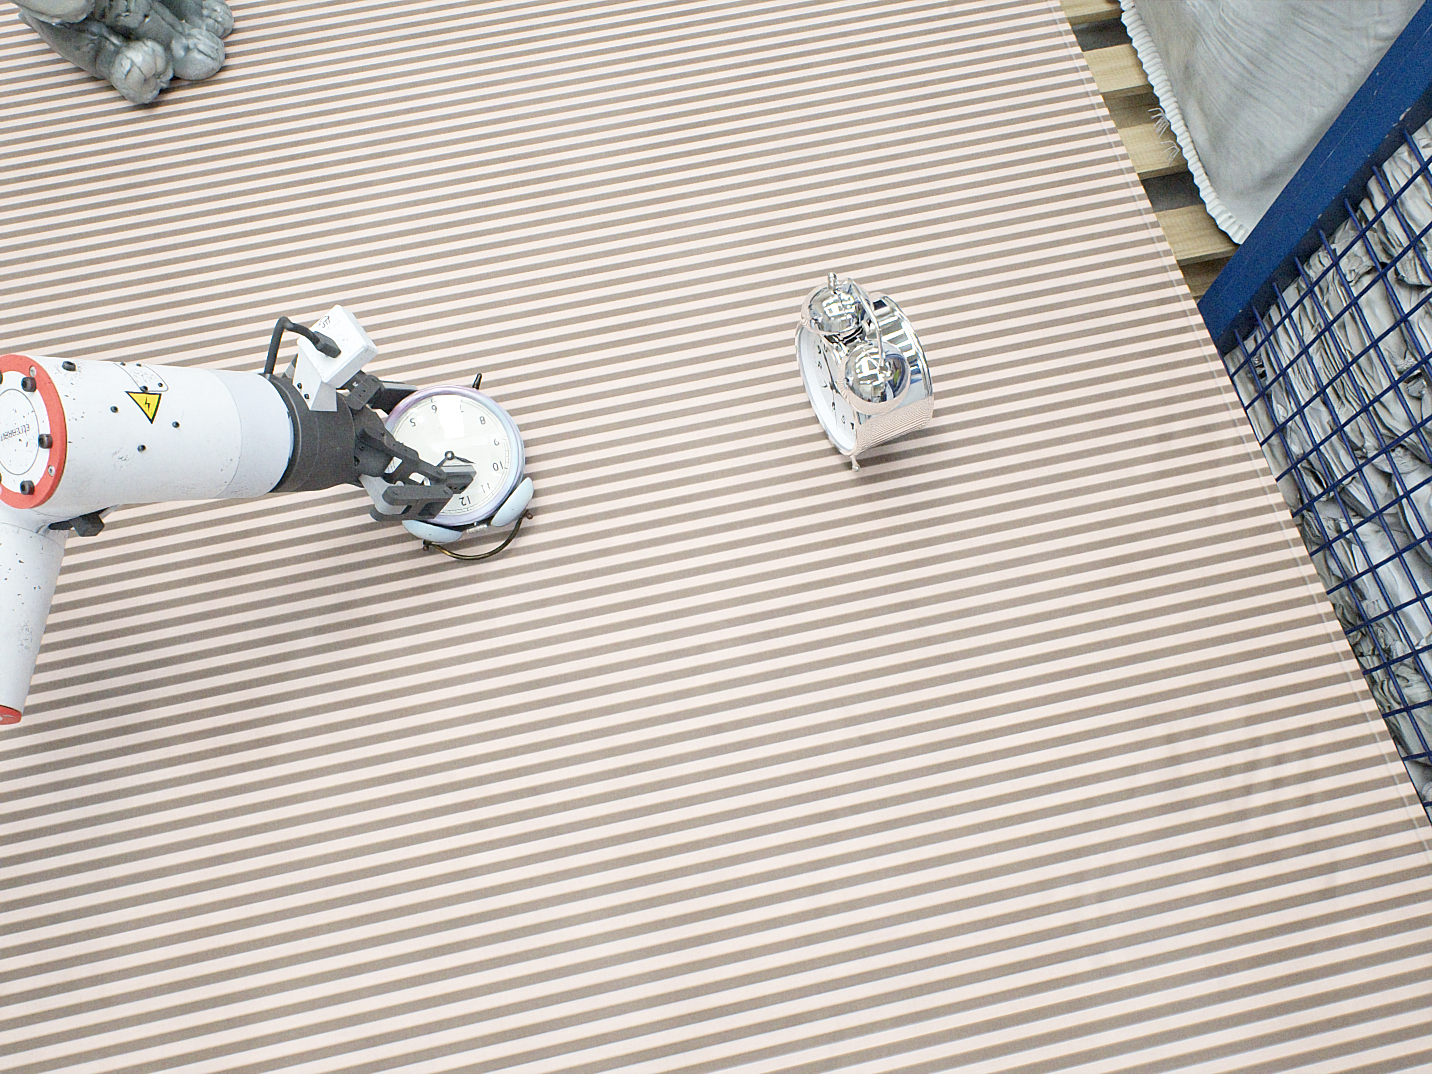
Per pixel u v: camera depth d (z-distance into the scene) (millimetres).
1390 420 1046
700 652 784
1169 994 694
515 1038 690
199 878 730
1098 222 922
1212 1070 677
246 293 908
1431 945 703
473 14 1023
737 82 986
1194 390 859
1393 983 695
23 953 714
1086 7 1779
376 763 758
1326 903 714
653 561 812
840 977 701
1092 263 906
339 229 931
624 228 927
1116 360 871
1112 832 733
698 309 895
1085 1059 681
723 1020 692
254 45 1012
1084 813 738
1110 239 915
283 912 721
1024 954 705
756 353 878
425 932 715
